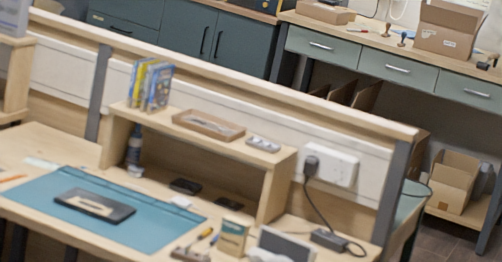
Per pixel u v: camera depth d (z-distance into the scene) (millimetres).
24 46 2773
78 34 2771
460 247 4764
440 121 5272
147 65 2539
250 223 2268
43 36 2827
